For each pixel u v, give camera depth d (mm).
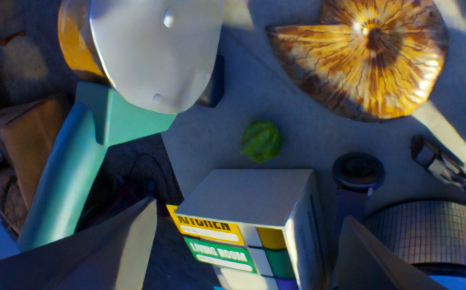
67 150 154
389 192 254
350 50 197
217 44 239
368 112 215
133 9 145
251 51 252
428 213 212
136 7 146
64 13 143
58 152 155
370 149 244
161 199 1835
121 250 71
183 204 290
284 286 300
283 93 259
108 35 135
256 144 252
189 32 199
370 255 67
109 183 2066
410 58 174
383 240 219
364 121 228
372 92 202
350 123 242
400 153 231
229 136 312
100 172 2091
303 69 224
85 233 64
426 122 206
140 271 84
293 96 255
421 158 199
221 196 284
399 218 228
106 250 63
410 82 183
